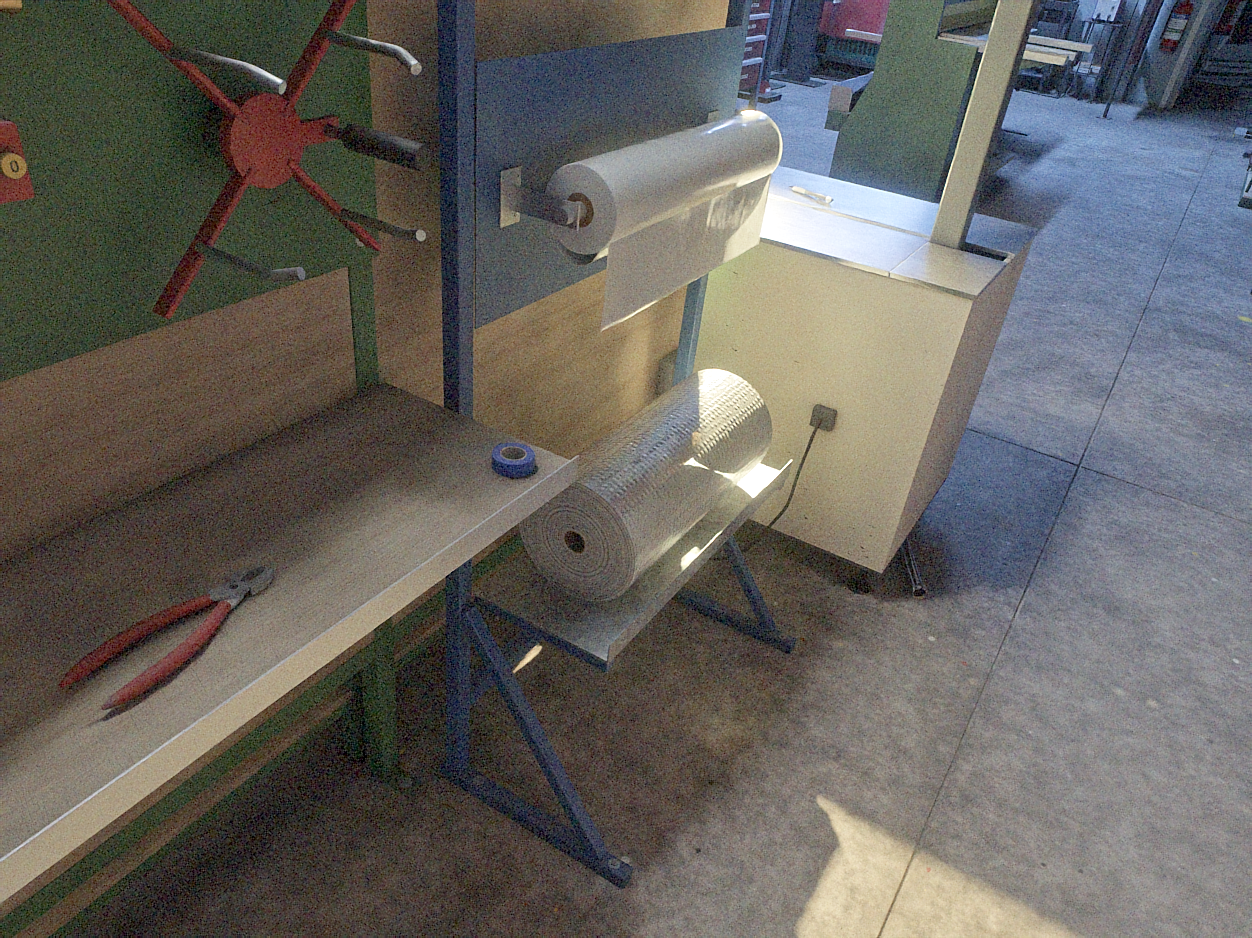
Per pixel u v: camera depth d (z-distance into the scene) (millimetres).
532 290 1297
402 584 925
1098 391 3418
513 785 1718
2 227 790
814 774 1807
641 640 2072
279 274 852
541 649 2018
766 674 2022
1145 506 2769
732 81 1576
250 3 904
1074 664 2149
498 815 1662
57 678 793
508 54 1253
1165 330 4010
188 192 924
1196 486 2899
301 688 1387
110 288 892
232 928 1448
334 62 1013
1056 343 3765
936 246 2033
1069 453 2998
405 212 1198
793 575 2324
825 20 8288
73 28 780
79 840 692
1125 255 4872
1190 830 1783
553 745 1803
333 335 1171
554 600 1476
